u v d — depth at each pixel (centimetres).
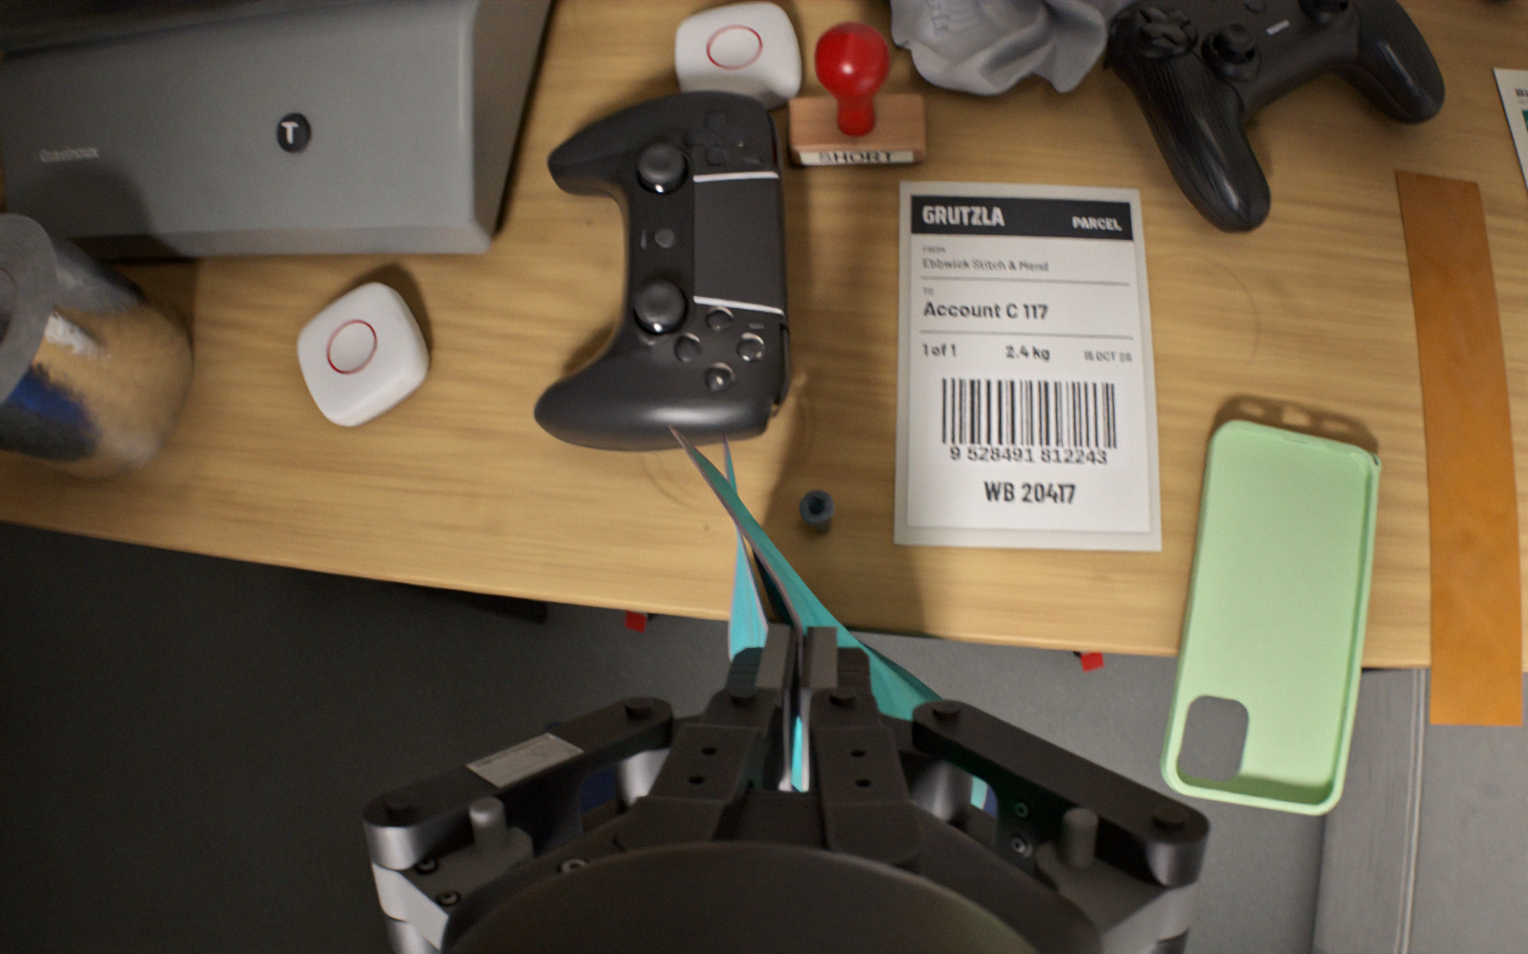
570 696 129.6
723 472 40.4
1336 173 40.2
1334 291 38.9
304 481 42.8
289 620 137.3
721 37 43.6
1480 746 80.4
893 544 38.8
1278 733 34.5
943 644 125.2
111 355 39.2
